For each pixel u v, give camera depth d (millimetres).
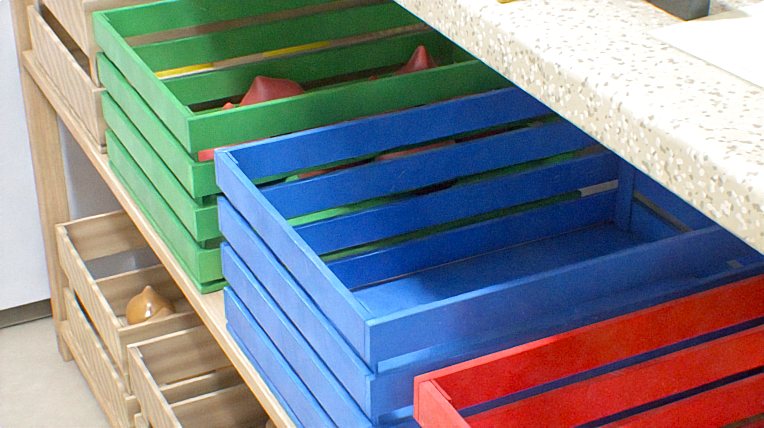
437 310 892
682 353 918
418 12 692
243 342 1143
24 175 1909
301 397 1028
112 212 1831
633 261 953
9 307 1989
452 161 1195
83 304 1743
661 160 532
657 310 886
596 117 566
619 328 877
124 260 2040
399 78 1214
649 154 538
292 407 1053
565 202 1279
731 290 909
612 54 582
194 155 1169
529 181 1244
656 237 1260
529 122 1302
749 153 501
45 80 1638
